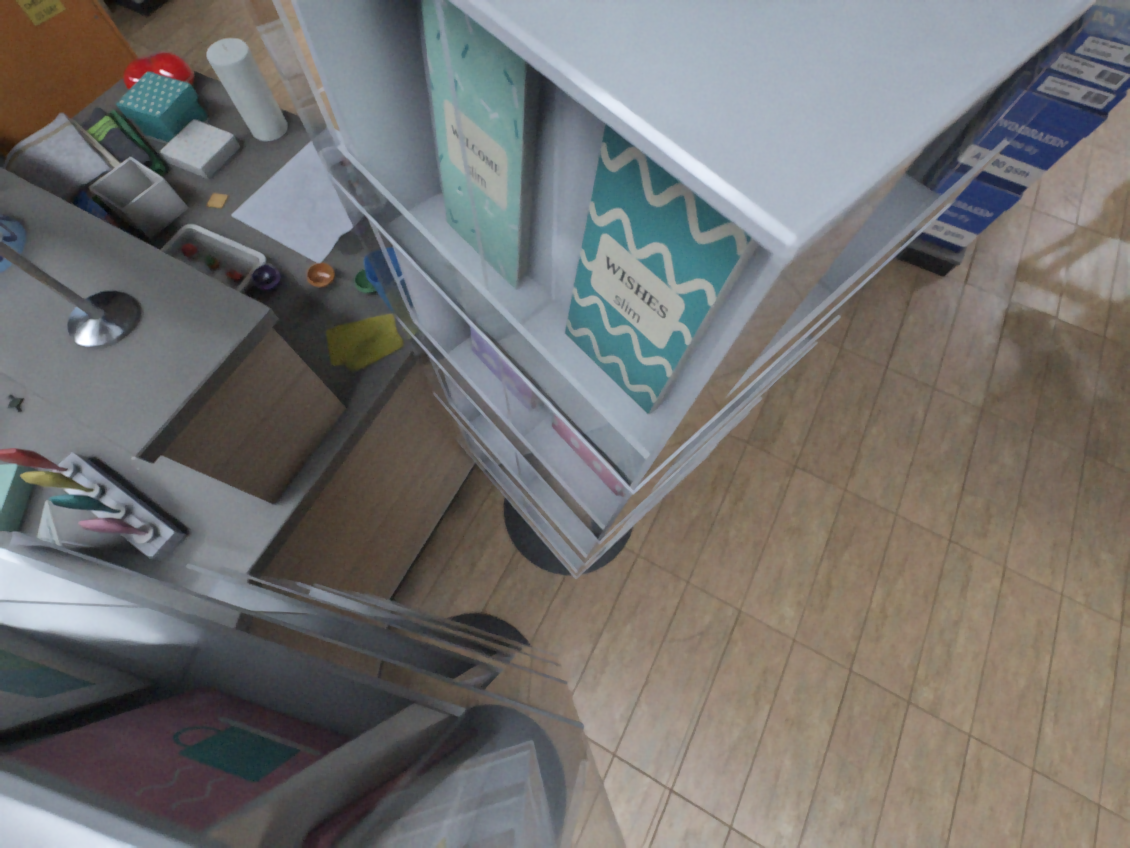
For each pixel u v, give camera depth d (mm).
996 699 1426
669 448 345
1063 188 2125
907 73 138
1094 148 2211
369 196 396
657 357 306
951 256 1880
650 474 338
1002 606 1517
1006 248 2008
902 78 138
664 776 1354
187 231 923
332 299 891
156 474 773
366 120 338
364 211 419
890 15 147
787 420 1732
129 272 576
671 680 1438
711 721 1402
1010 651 1472
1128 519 1615
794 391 1773
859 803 1335
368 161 361
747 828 1313
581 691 1426
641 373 329
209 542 736
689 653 1464
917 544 1582
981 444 1705
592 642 1473
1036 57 1447
